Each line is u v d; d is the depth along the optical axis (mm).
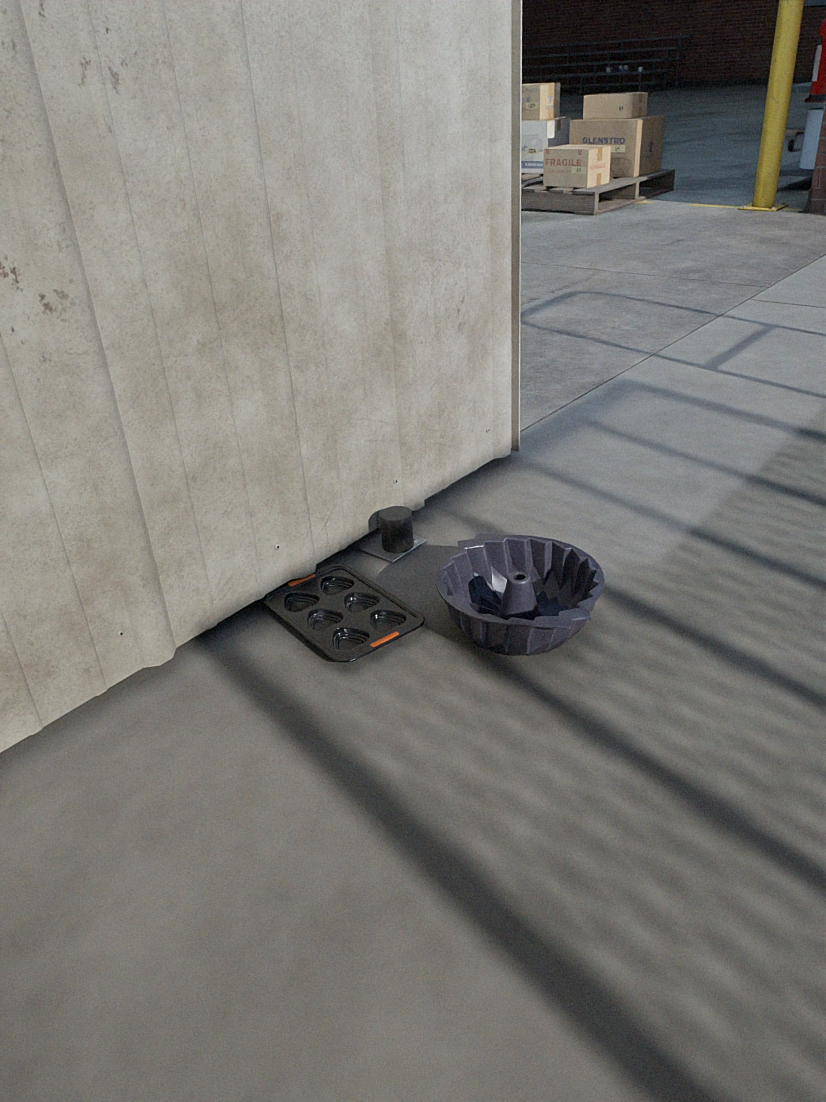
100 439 1098
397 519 1540
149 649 1263
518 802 1038
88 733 1192
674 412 2119
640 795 1037
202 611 1338
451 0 1384
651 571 1480
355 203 1342
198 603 1327
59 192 971
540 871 949
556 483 1805
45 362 1029
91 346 1051
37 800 1086
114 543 1172
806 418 2038
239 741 1161
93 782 1108
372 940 885
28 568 1088
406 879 949
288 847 998
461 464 1783
